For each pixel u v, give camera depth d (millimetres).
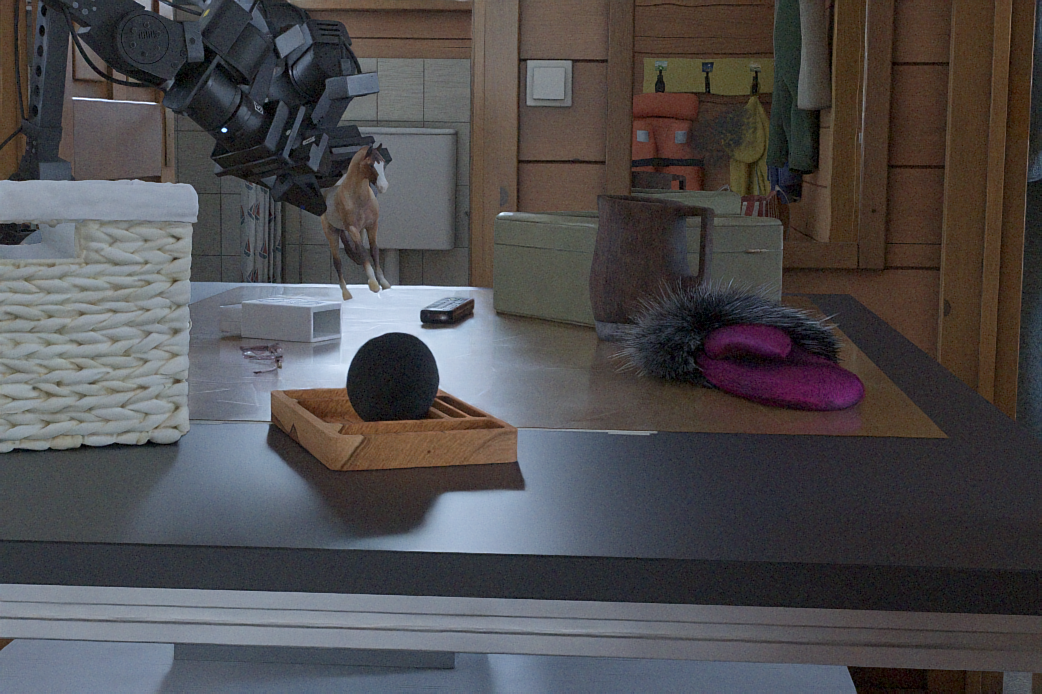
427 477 1322
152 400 1436
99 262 1406
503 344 2158
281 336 2168
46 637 1121
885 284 3057
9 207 1367
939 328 3039
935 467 1390
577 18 3042
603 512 1207
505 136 3061
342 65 1914
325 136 1845
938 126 3019
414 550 1090
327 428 1376
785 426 1570
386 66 5655
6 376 1391
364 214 1910
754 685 2381
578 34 3045
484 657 2491
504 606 1098
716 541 1125
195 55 1774
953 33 2971
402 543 1108
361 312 2521
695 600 1078
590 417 1606
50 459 1376
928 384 1862
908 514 1214
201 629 1113
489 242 3085
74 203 1384
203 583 1099
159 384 1436
